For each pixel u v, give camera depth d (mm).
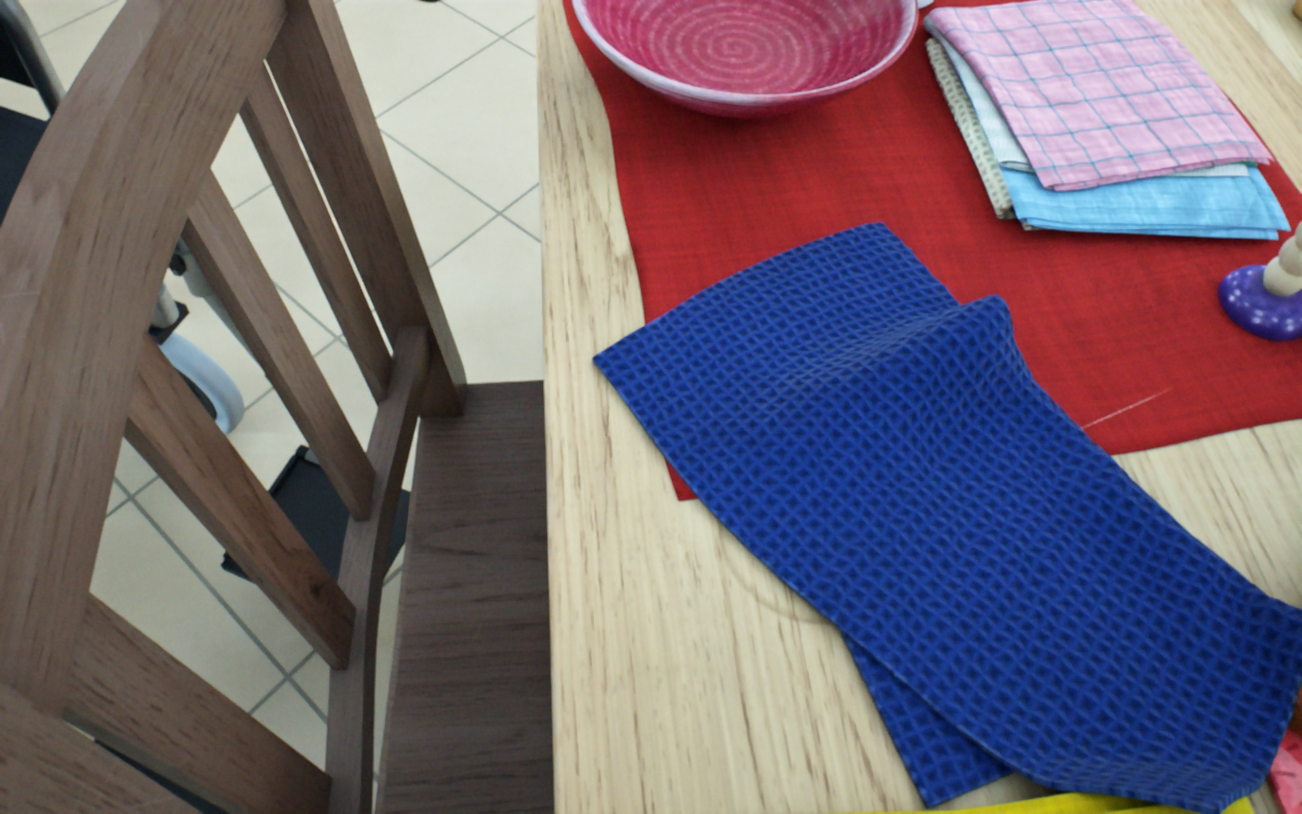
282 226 1532
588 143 587
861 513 425
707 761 365
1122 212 538
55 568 291
